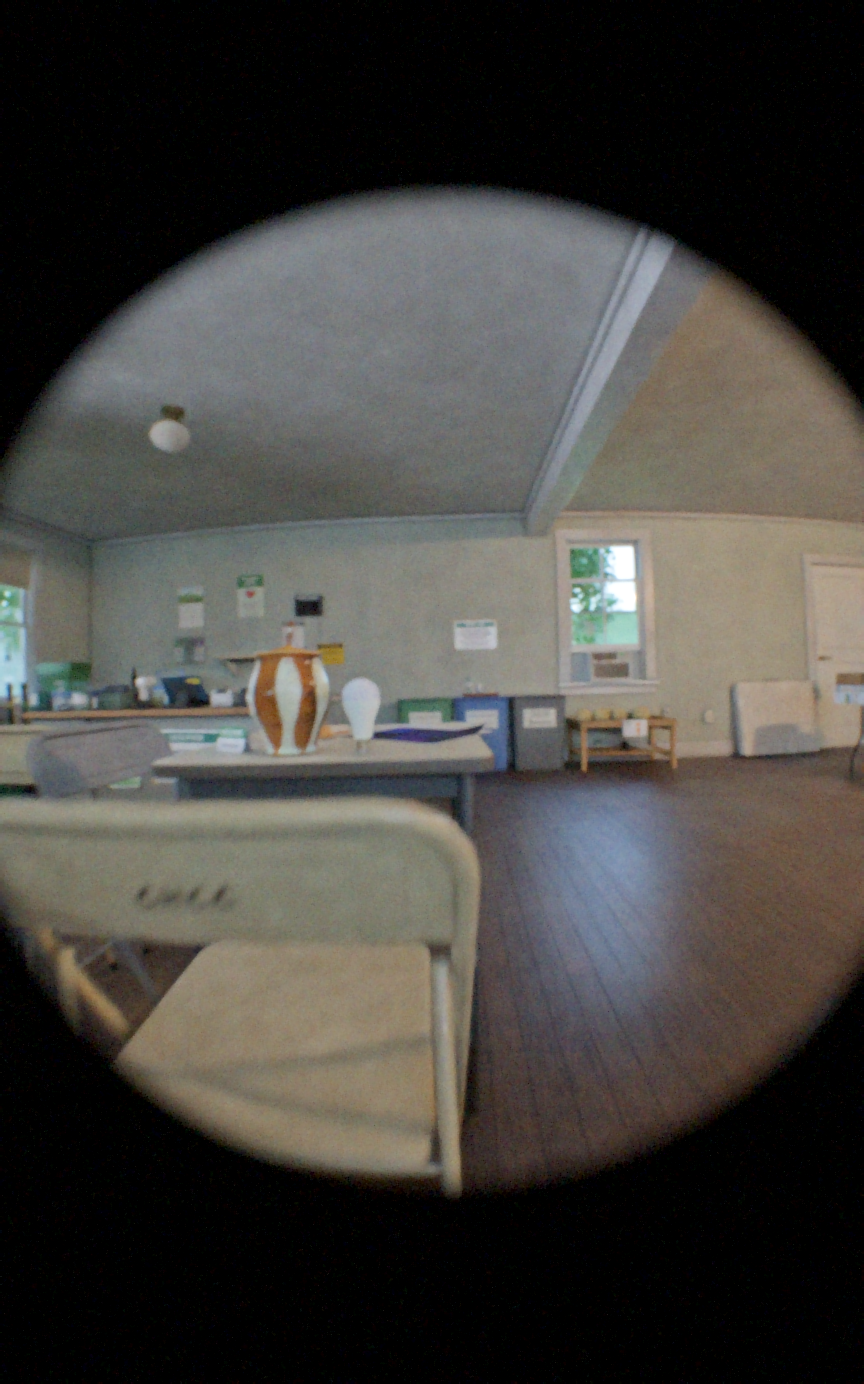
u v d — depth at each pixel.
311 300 1.709
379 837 0.317
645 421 2.736
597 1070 0.852
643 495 3.970
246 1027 0.495
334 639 4.467
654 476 3.562
